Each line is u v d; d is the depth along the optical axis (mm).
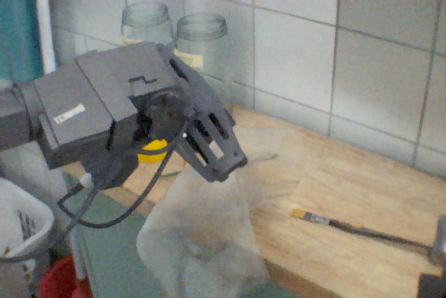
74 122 390
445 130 770
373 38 780
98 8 1139
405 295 623
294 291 684
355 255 684
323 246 701
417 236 705
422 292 379
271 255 692
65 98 396
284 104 945
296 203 774
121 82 417
